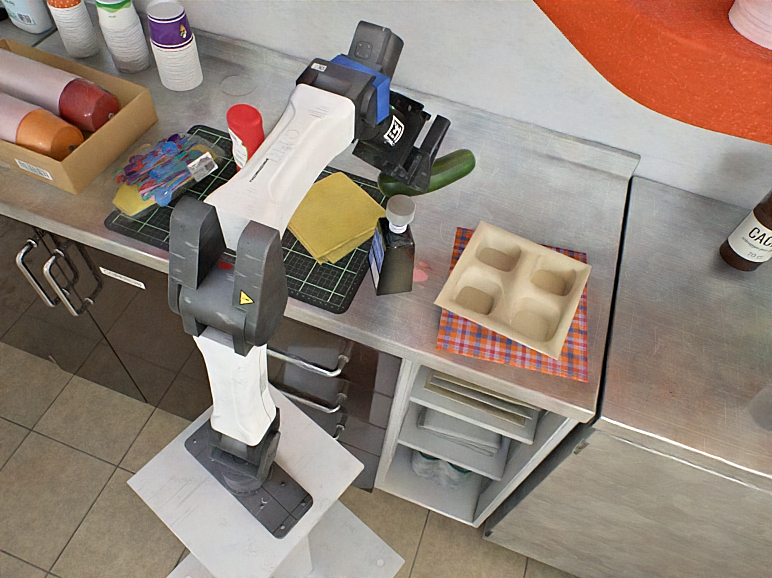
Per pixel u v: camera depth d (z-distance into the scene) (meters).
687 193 1.103
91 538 1.527
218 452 0.731
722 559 1.047
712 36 0.551
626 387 0.843
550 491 1.085
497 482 1.326
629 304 0.934
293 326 0.937
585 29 0.625
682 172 1.087
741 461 0.788
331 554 1.536
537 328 0.885
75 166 0.955
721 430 0.814
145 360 1.337
